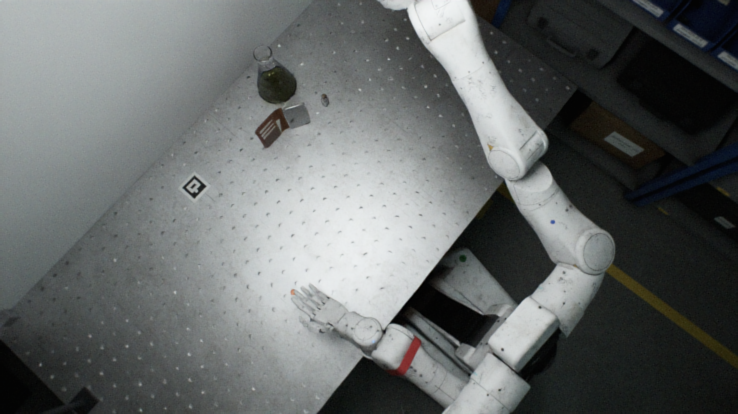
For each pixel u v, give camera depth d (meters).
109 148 1.268
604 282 2.189
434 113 1.524
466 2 0.761
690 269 2.204
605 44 1.765
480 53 0.812
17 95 0.943
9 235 1.181
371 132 1.509
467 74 0.822
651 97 1.775
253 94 1.535
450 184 1.473
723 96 1.722
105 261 1.416
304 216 1.449
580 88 1.846
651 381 2.096
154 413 1.325
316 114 1.534
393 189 1.469
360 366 2.103
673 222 2.252
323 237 1.435
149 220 1.444
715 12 1.420
